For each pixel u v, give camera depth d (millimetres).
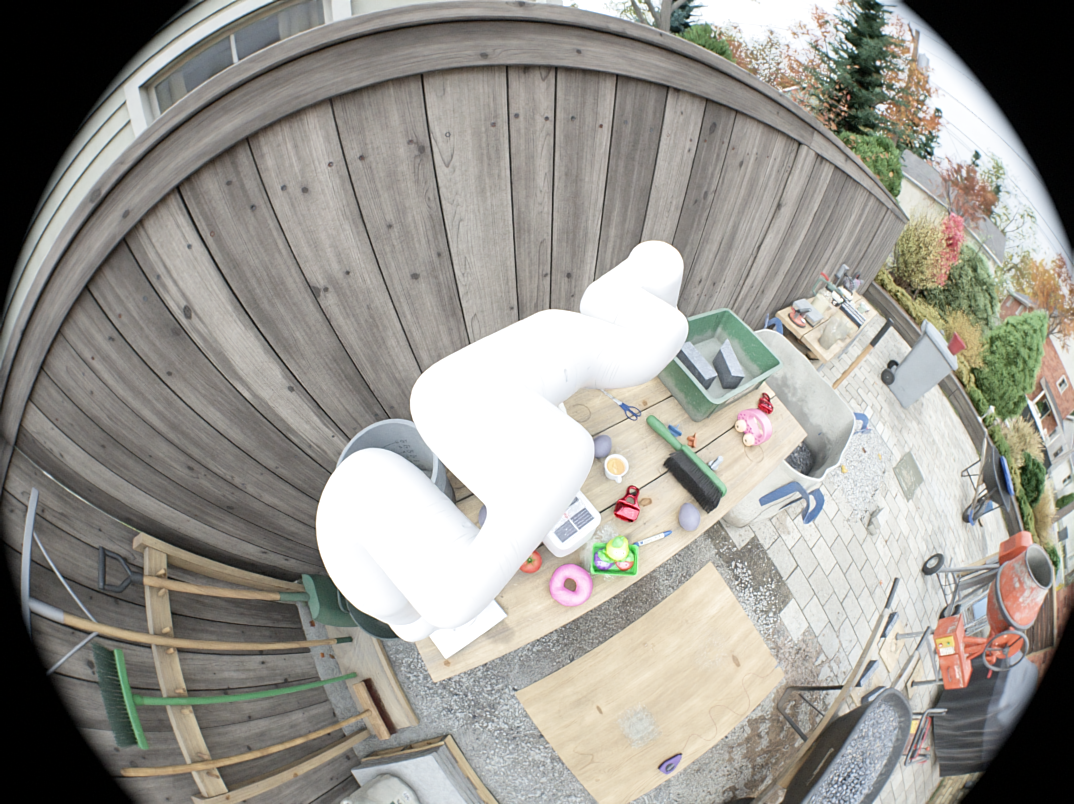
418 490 233
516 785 860
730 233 868
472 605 193
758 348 991
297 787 385
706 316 1027
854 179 814
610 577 723
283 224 322
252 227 287
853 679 678
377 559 211
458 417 191
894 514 1489
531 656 1235
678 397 981
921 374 1724
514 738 1007
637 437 928
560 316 268
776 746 826
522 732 1026
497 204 508
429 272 560
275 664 803
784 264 1225
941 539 1273
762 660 1139
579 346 263
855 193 926
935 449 1794
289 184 278
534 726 1049
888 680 819
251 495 701
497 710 1085
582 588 678
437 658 607
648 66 316
